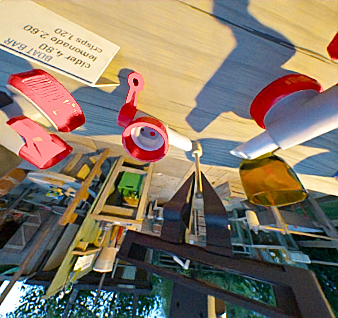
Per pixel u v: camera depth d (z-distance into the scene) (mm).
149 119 131
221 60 117
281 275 67
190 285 67
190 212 139
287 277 66
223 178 1909
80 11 101
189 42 109
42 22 96
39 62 85
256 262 75
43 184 1520
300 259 1927
